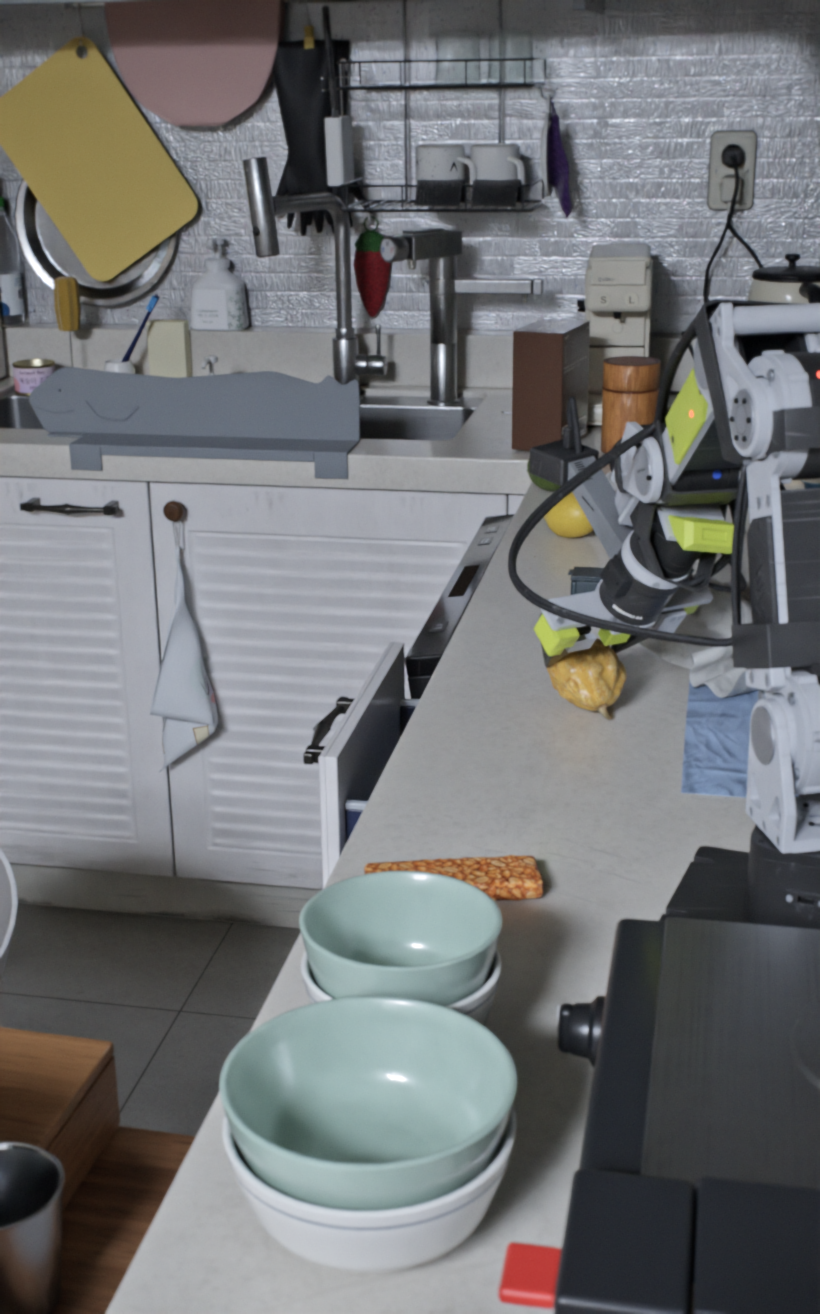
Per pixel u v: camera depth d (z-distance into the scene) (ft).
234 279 9.438
